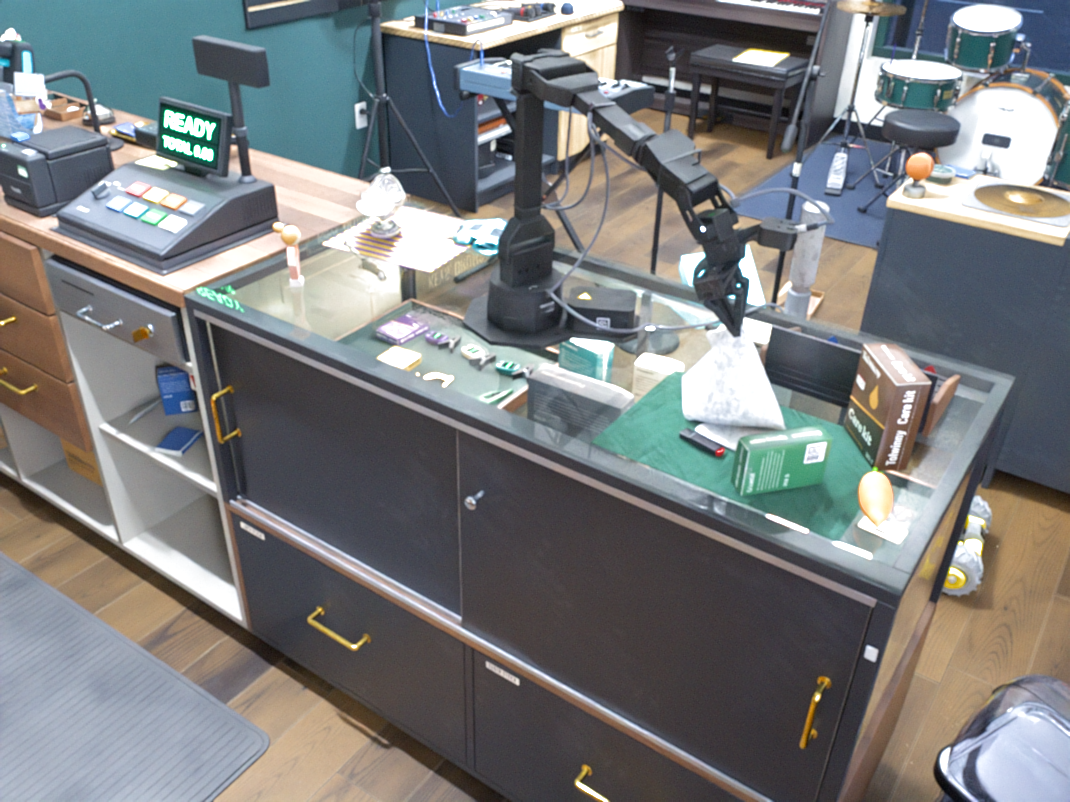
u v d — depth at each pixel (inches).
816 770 52.26
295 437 69.55
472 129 173.98
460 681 69.03
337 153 179.33
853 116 228.10
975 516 101.46
